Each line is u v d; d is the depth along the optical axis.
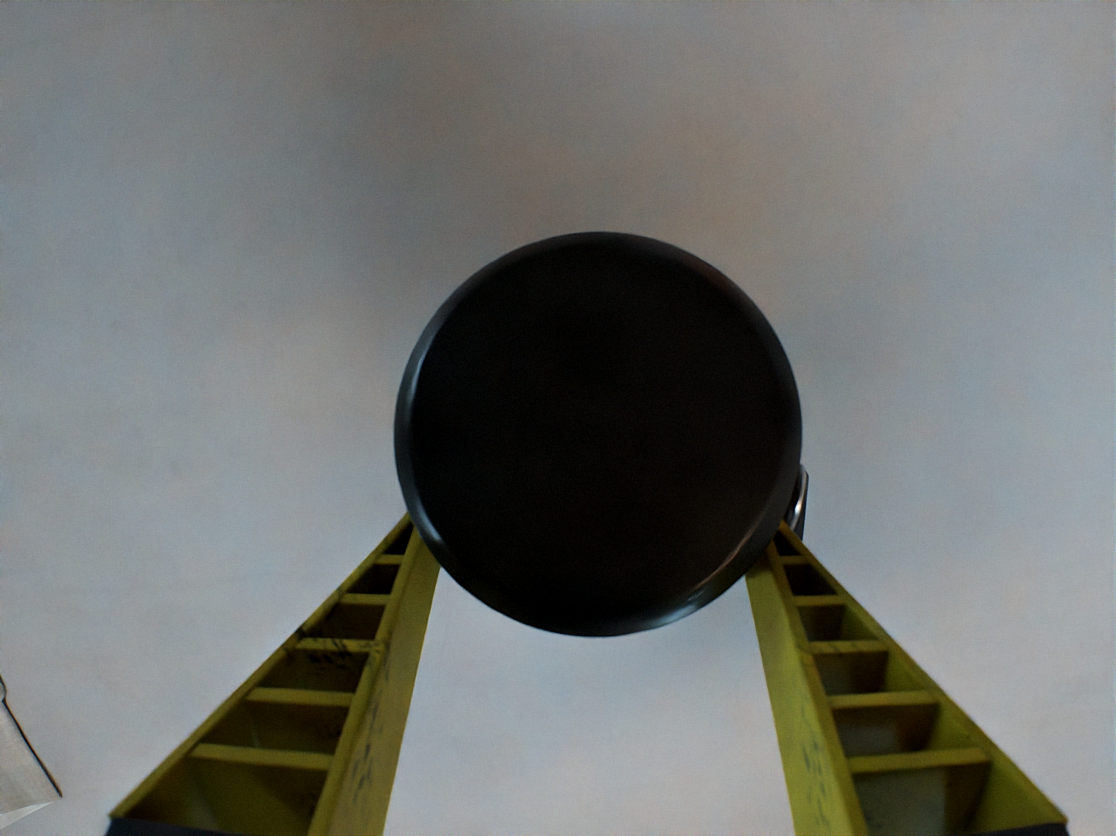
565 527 0.127
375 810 0.106
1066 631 0.444
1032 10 0.402
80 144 0.444
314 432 0.456
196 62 0.435
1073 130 0.409
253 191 0.442
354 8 0.426
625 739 0.467
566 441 0.129
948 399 0.433
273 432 0.458
